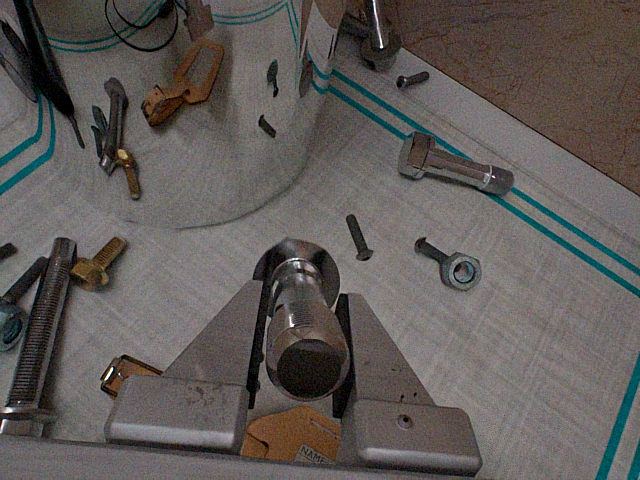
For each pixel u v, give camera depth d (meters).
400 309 0.237
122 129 0.163
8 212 0.229
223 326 0.093
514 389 0.228
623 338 0.249
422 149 0.253
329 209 0.257
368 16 0.274
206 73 0.146
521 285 0.254
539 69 0.277
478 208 0.272
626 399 0.235
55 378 0.200
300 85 0.182
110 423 0.069
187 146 0.176
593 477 0.216
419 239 0.248
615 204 0.290
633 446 0.225
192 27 0.129
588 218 0.281
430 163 0.260
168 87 0.147
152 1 0.119
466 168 0.262
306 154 0.250
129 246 0.230
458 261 0.237
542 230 0.272
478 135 0.297
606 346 0.246
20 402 0.178
